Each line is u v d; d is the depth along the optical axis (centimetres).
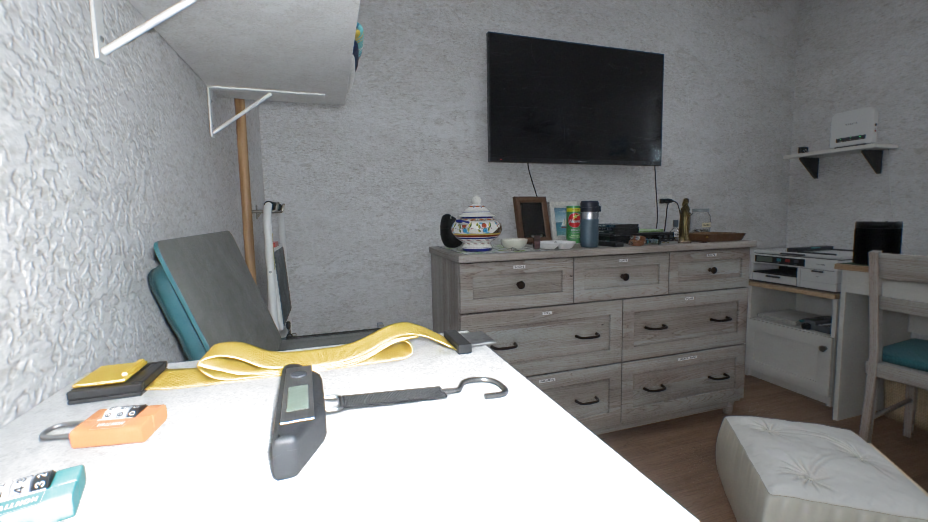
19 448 27.2
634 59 208.2
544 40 192.0
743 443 131.2
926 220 204.8
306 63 80.5
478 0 191.6
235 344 40.8
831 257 210.1
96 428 26.9
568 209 193.6
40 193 37.7
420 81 186.3
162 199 65.3
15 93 35.3
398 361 42.0
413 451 26.0
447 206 195.0
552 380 167.1
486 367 40.0
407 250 190.7
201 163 86.6
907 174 210.7
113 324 49.1
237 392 35.3
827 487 108.8
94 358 44.9
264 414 31.3
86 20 46.6
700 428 193.0
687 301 186.1
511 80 188.5
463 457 25.3
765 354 241.1
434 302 190.3
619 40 216.9
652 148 216.0
